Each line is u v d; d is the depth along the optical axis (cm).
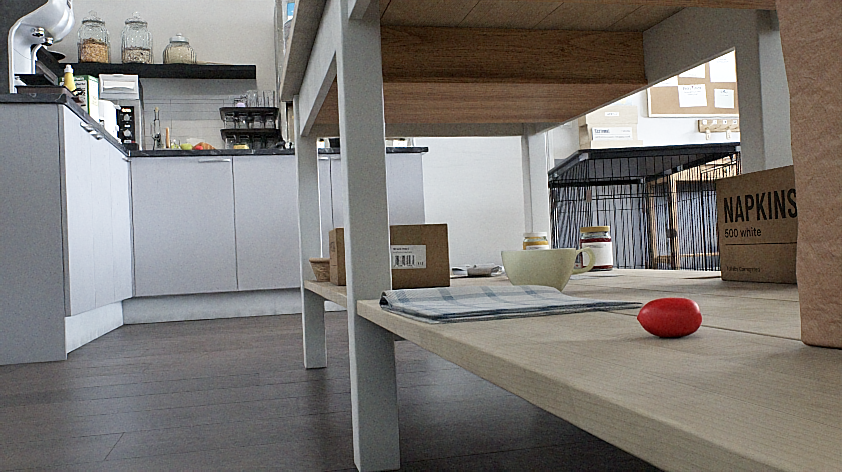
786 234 93.1
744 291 84.4
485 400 146.5
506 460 104.6
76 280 251.6
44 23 257.9
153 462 112.2
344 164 103.6
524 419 128.8
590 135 481.1
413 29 144.7
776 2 41.9
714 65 516.5
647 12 143.0
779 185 94.1
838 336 39.5
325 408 145.9
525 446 111.4
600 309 68.5
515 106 172.3
